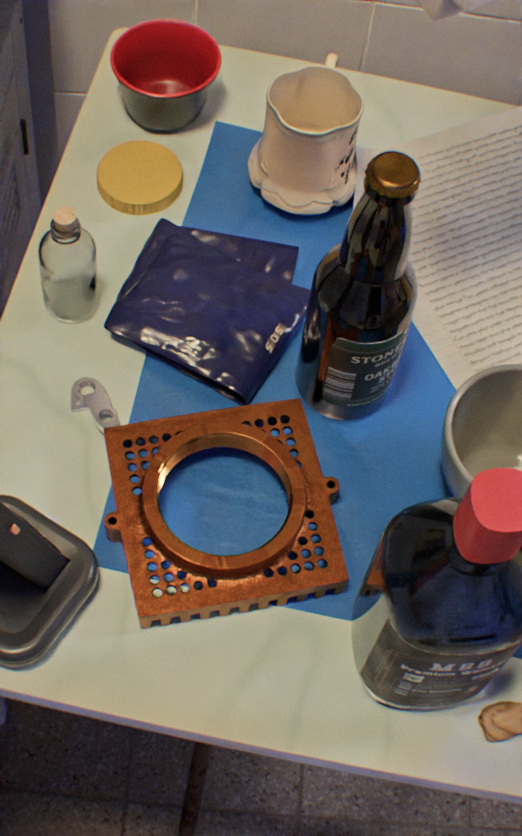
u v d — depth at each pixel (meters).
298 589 0.786
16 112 1.098
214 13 1.074
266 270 0.928
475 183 0.990
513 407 0.845
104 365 0.881
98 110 0.998
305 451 0.834
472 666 0.692
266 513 0.835
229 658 0.785
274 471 0.851
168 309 0.876
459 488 0.789
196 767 1.366
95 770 1.482
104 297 0.909
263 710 0.770
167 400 0.871
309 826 1.470
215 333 0.870
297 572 0.792
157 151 0.963
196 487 0.840
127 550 0.790
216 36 1.098
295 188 0.927
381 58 1.107
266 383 0.884
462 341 0.914
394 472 0.858
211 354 0.865
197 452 0.853
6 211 1.099
